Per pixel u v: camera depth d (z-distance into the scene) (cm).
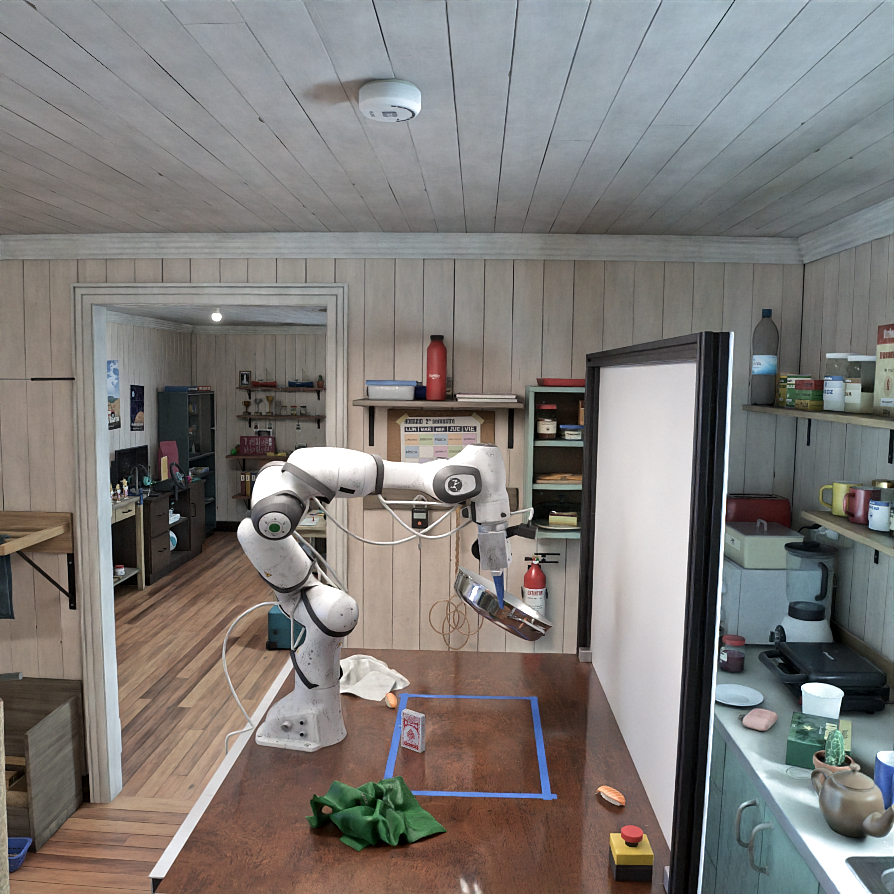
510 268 290.3
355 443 299.1
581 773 180.1
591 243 284.6
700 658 128.0
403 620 304.8
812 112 147.8
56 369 301.4
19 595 310.9
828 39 115.1
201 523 762.6
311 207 244.4
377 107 138.2
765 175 195.5
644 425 182.2
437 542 301.3
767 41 117.0
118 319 679.5
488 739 197.1
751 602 248.4
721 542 125.1
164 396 769.1
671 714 152.3
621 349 190.6
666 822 153.3
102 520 309.4
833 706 185.8
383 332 294.6
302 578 184.9
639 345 170.0
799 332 287.9
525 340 292.6
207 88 141.2
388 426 297.0
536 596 292.6
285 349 857.9
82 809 311.0
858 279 243.3
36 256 296.6
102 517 309.3
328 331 294.3
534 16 111.2
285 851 148.2
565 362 292.8
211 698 425.0
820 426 270.6
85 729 315.1
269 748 190.2
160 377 779.6
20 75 133.4
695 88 137.7
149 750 363.4
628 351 182.0
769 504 271.3
